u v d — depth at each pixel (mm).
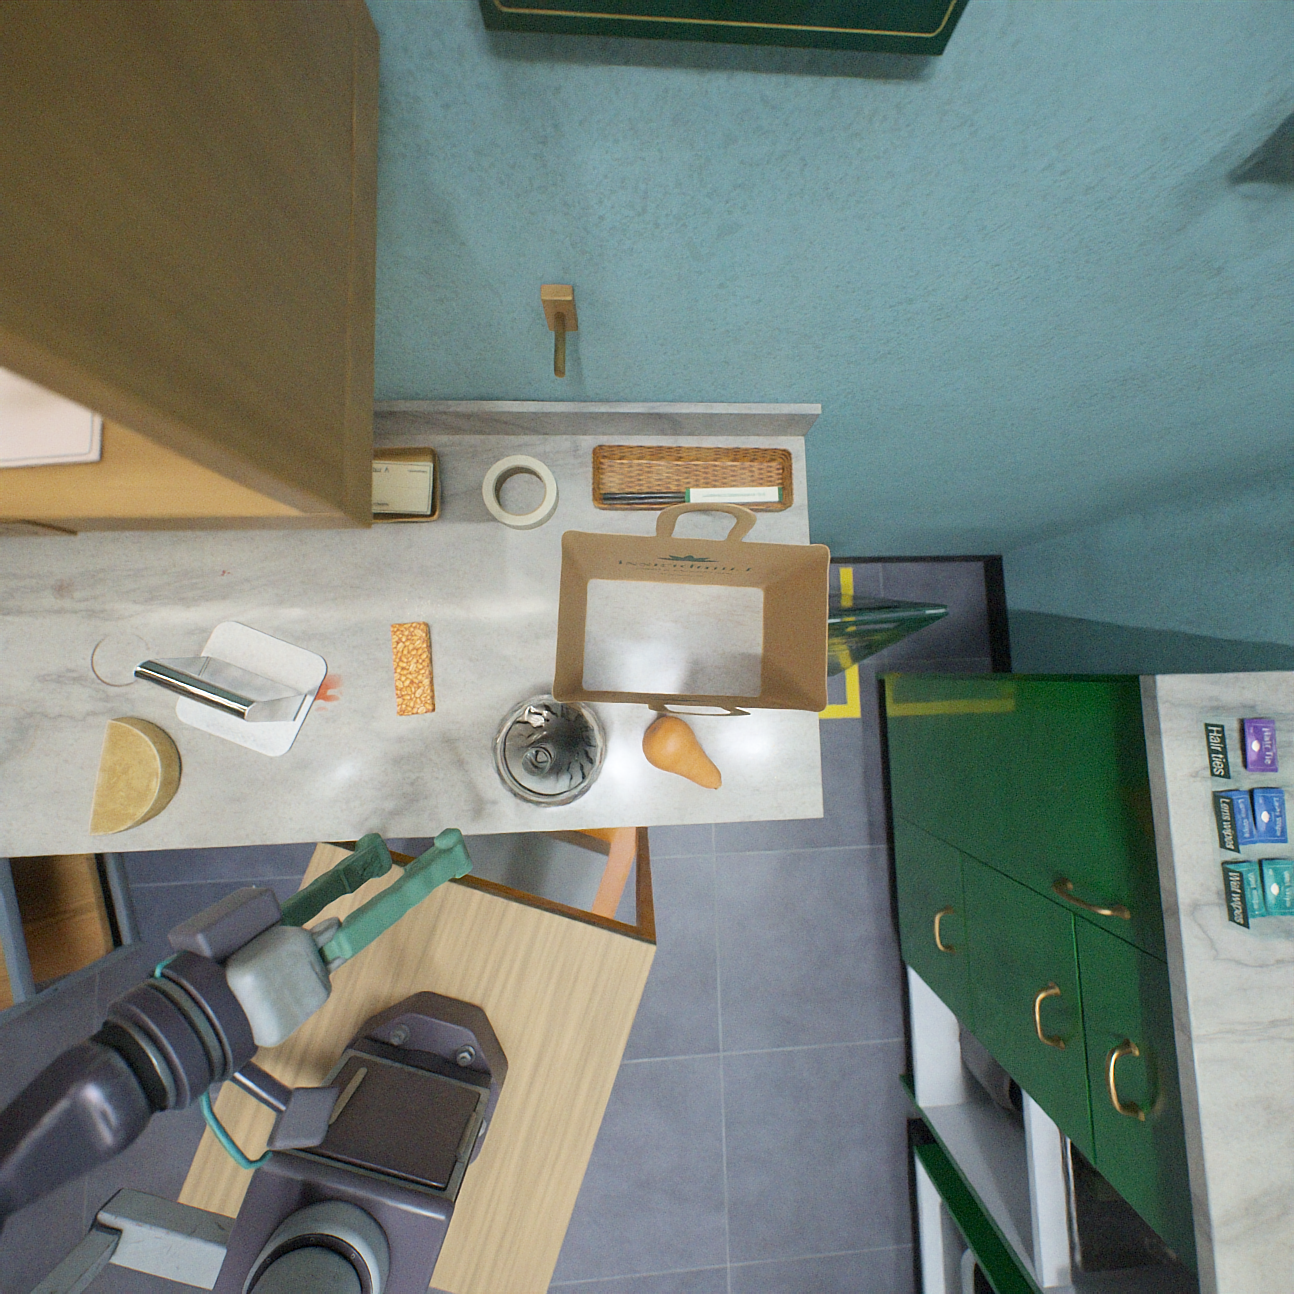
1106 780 755
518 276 398
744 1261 1367
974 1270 1297
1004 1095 1210
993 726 991
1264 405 638
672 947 1418
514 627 609
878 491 916
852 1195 1398
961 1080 1337
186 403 131
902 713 1329
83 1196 1276
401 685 581
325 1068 659
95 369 109
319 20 194
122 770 541
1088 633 1216
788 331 472
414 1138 517
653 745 551
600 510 627
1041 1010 888
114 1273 1268
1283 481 846
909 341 491
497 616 609
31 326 98
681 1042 1400
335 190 202
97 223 110
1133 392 598
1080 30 252
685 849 1441
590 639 614
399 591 603
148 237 122
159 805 553
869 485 884
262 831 573
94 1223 443
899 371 541
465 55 255
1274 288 434
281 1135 238
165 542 590
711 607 627
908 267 400
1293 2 243
